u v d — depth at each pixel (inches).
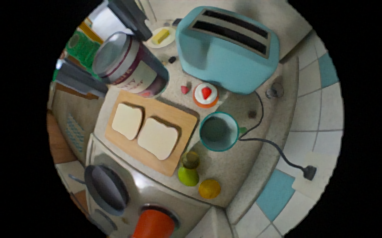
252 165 13.62
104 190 13.56
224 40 7.58
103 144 14.87
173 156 13.46
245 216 8.93
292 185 5.92
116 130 13.51
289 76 12.08
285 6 5.35
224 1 9.87
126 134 13.41
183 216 13.74
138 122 13.47
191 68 12.54
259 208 8.01
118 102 14.38
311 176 4.15
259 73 8.24
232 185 13.49
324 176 3.07
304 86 8.98
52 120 45.24
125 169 14.75
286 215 4.41
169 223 11.67
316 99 6.65
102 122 14.99
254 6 8.52
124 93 14.45
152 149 13.12
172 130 13.22
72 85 2.30
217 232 7.88
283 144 9.90
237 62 8.20
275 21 8.95
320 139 5.11
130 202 14.19
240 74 9.54
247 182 12.43
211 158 13.96
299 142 7.71
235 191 13.37
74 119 53.87
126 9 2.24
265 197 8.35
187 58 10.75
